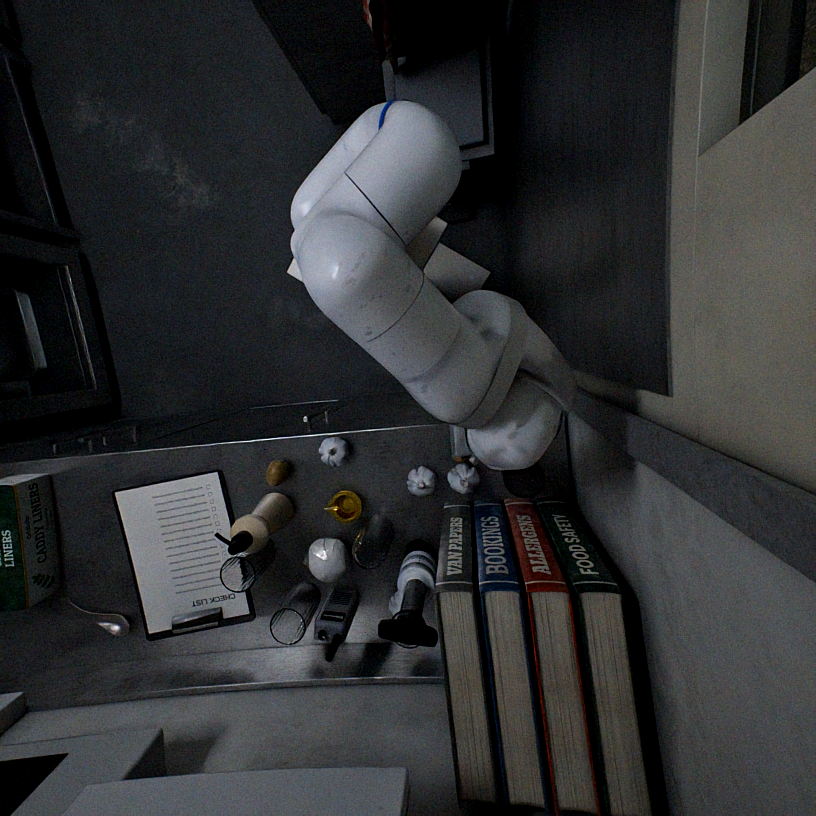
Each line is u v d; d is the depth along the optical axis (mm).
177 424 1481
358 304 335
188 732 837
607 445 620
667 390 426
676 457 391
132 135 1811
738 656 373
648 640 570
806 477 279
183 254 1845
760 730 364
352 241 329
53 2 1788
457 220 1690
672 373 420
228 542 782
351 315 342
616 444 540
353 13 1204
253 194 1778
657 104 419
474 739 615
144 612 1010
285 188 1759
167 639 1016
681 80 386
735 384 331
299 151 1736
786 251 277
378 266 328
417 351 364
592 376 673
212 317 1863
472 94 1229
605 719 589
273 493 928
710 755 457
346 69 1407
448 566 649
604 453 638
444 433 882
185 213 1822
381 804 503
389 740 758
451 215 1650
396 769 535
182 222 1829
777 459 299
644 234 451
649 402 476
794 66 344
